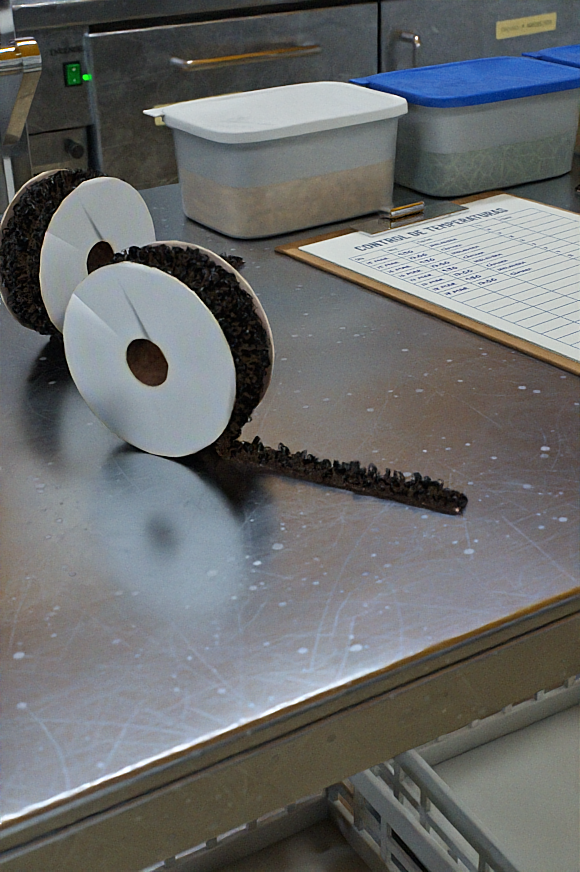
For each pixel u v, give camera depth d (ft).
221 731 1.366
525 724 4.311
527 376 2.201
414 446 1.969
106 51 6.342
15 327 2.485
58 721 1.388
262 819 3.989
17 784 1.298
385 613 1.559
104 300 1.880
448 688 1.528
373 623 1.540
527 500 1.805
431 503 1.789
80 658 1.492
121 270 1.837
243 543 1.719
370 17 7.076
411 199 3.052
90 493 1.859
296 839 3.873
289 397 2.149
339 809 3.852
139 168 6.697
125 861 1.352
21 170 3.829
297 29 6.863
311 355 2.314
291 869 3.763
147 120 6.611
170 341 1.850
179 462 1.941
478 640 1.522
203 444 1.907
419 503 1.799
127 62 6.424
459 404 2.104
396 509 1.791
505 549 1.686
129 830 1.336
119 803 1.323
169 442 1.941
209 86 6.721
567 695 4.363
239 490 1.855
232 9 6.827
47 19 6.107
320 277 2.706
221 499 1.832
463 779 4.093
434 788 3.589
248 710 1.396
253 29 6.724
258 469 1.913
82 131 6.578
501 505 1.794
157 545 1.720
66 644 1.518
